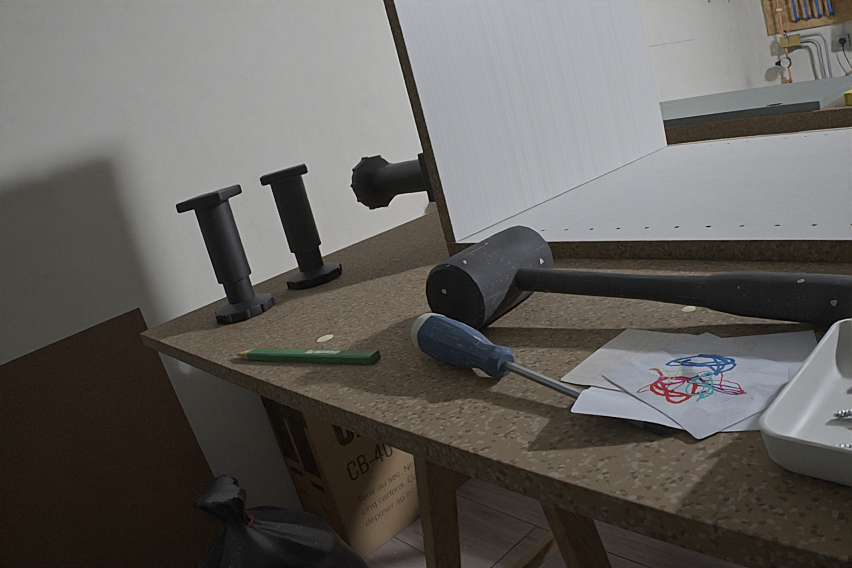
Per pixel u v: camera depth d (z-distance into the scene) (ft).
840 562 0.588
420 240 2.915
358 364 1.580
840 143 2.393
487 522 4.634
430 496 2.251
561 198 2.714
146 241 4.177
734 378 1.014
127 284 4.100
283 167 4.854
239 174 4.615
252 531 3.398
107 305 4.014
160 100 4.186
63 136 3.768
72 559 3.642
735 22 10.763
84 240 3.897
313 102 5.002
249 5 4.582
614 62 3.085
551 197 2.755
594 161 2.971
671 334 1.259
